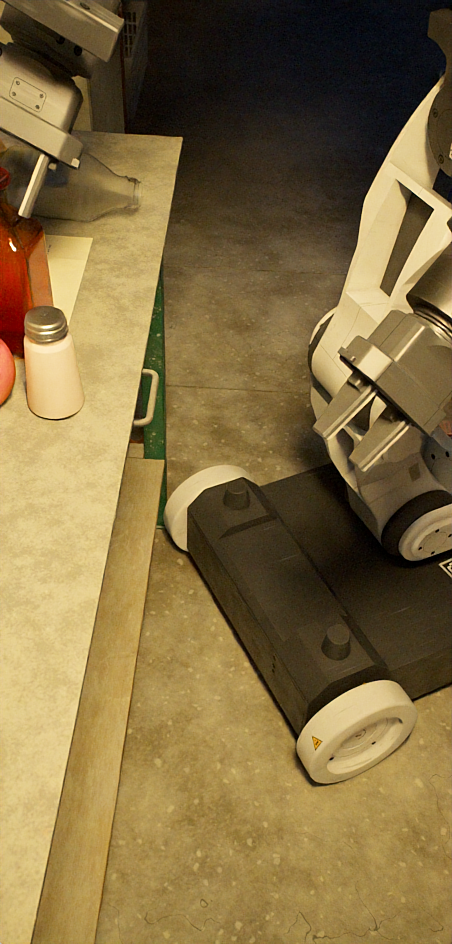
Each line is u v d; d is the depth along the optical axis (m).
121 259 1.117
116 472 0.852
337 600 1.515
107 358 0.976
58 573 0.764
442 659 1.502
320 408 1.381
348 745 1.448
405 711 1.408
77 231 1.159
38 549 0.782
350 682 1.405
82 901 1.161
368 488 1.391
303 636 1.432
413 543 1.477
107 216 1.189
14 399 0.923
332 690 1.395
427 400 0.777
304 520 1.668
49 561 0.773
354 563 1.598
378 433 0.807
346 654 1.402
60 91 0.833
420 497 1.466
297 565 1.562
